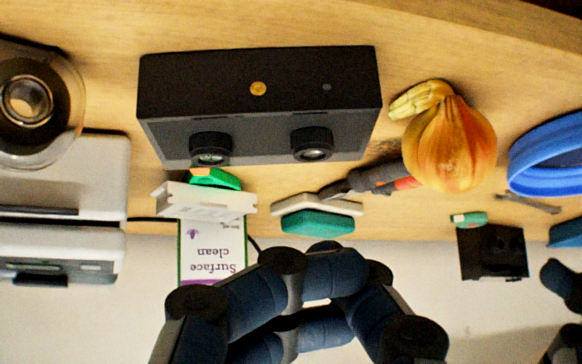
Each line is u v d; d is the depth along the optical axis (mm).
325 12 290
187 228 617
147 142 453
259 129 328
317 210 629
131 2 270
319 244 198
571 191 562
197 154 325
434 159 369
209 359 128
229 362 157
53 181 390
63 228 383
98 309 743
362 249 910
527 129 464
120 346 736
